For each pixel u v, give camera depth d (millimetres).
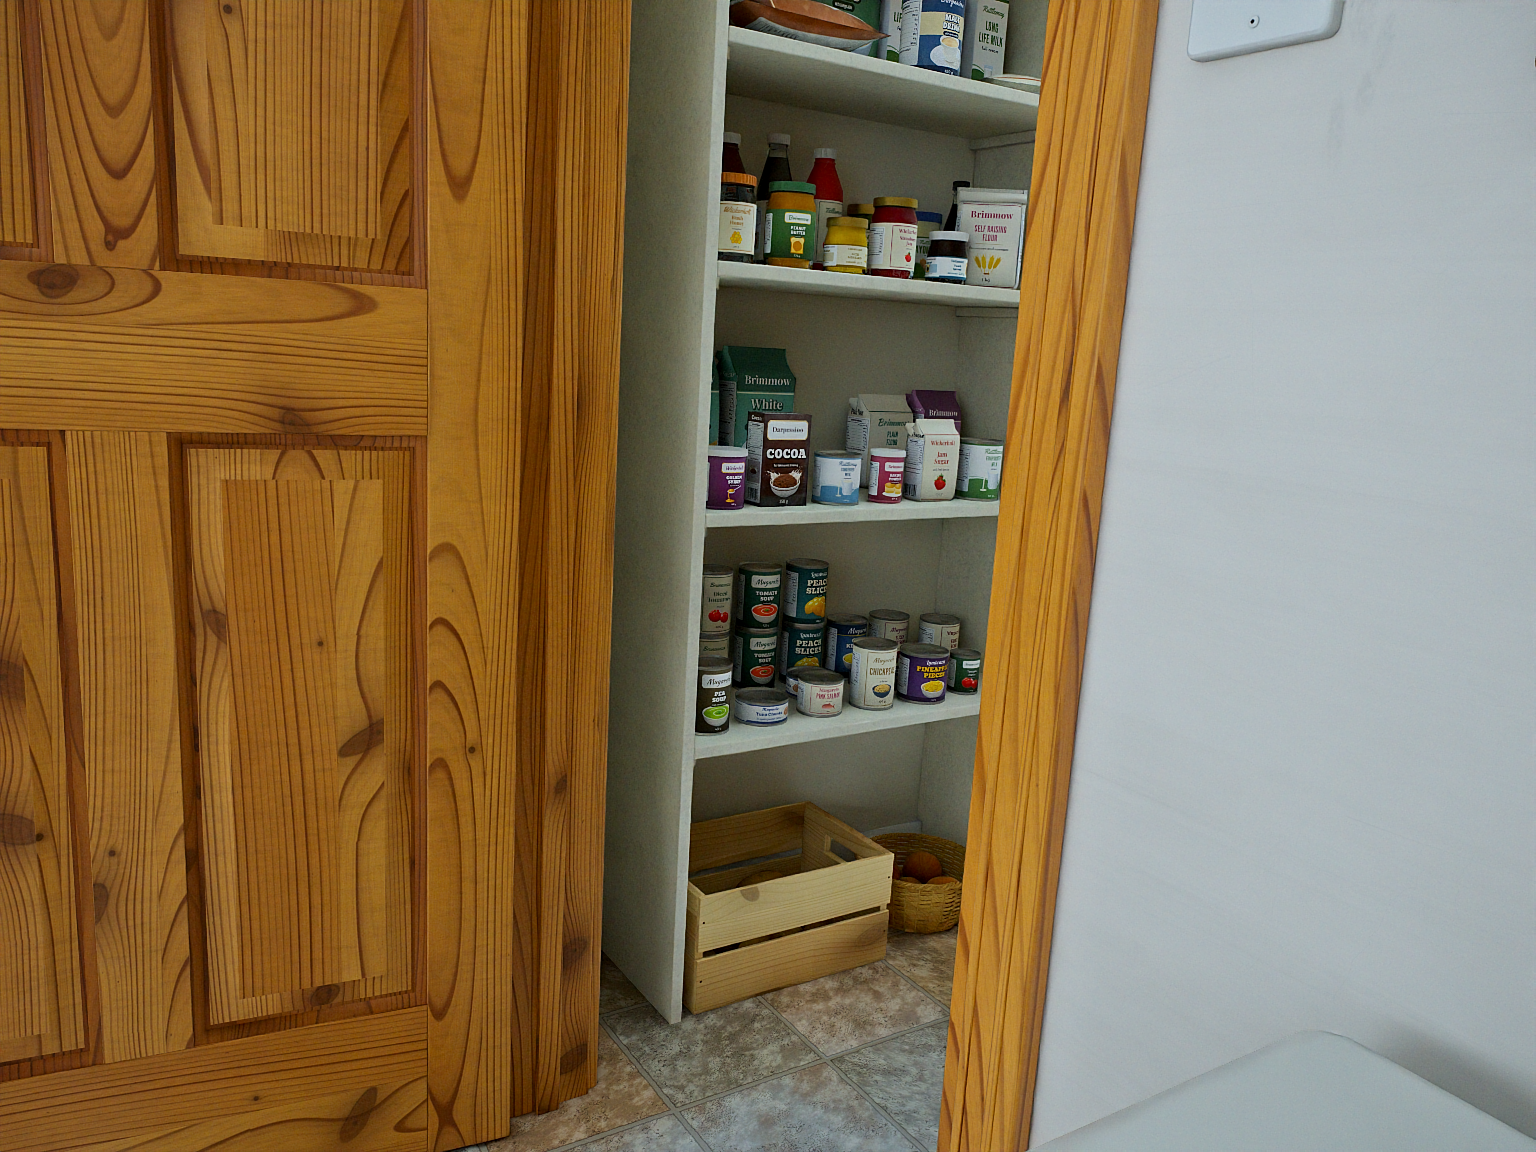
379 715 1353
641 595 1813
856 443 2073
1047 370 650
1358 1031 537
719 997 1863
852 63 1651
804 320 2047
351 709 1338
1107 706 651
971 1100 741
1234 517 576
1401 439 505
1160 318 606
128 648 1224
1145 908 637
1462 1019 497
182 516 1227
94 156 1124
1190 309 591
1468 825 490
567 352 1396
